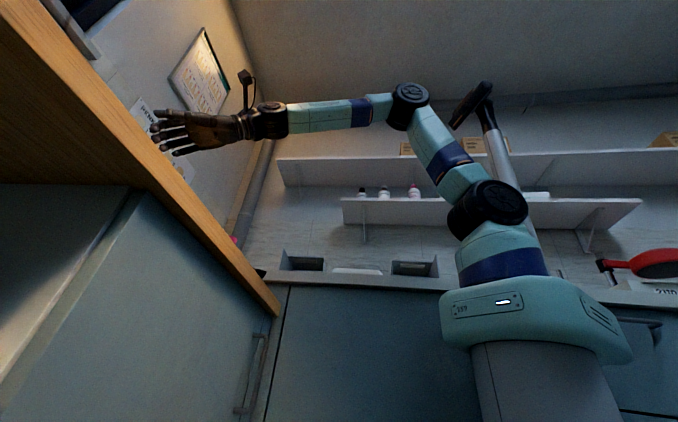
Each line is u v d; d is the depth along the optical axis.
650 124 1.857
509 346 0.469
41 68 0.235
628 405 0.624
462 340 0.512
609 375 0.653
